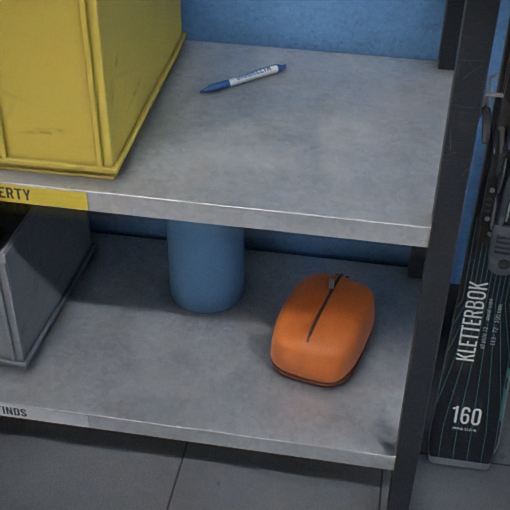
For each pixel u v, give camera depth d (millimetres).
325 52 1346
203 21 1375
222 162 1105
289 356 1313
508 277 1235
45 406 1302
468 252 1230
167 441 1434
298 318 1330
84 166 1060
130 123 1116
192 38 1395
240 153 1122
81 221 1504
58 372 1356
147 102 1181
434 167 1100
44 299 1392
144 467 1393
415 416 1179
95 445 1427
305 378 1350
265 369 1364
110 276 1534
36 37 976
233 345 1404
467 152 938
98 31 960
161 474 1383
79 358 1379
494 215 1131
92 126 1032
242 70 1298
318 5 1329
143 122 1180
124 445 1427
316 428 1273
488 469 1395
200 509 1334
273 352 1335
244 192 1055
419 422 1184
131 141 1106
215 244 1382
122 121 1080
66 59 986
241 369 1363
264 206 1033
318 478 1379
